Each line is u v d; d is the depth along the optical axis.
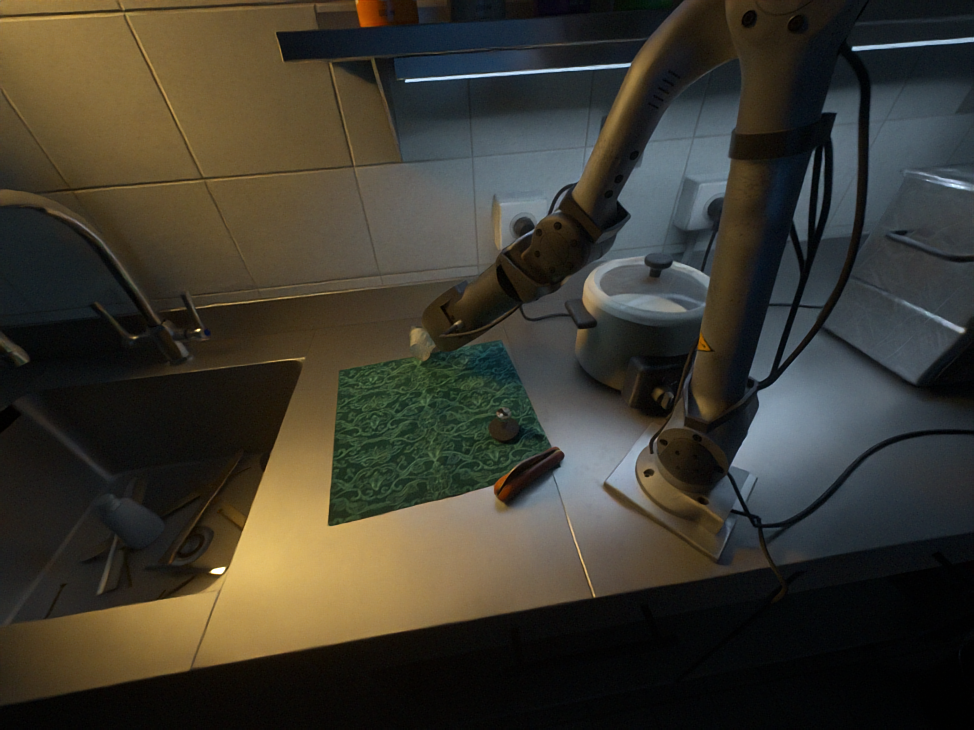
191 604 0.390
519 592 0.383
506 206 0.645
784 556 0.396
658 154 0.675
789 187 0.250
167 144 0.569
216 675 0.361
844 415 0.538
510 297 0.468
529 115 0.610
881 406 0.548
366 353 0.712
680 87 0.274
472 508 0.456
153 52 0.505
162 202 0.616
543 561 0.405
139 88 0.526
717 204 0.676
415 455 0.521
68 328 0.714
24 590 0.641
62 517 0.714
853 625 0.922
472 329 0.546
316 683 0.485
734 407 0.342
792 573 0.450
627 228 0.756
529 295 0.440
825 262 0.861
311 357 0.711
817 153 0.255
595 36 0.368
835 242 0.831
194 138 0.569
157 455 0.817
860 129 0.221
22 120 0.530
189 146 0.574
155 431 0.774
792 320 0.310
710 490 0.421
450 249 0.732
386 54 0.355
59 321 0.708
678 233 0.778
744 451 0.500
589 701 0.973
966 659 0.847
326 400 0.617
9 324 0.707
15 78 0.503
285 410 0.787
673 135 0.659
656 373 0.504
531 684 0.866
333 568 0.410
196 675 0.355
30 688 0.343
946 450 0.486
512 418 0.565
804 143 0.232
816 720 0.926
